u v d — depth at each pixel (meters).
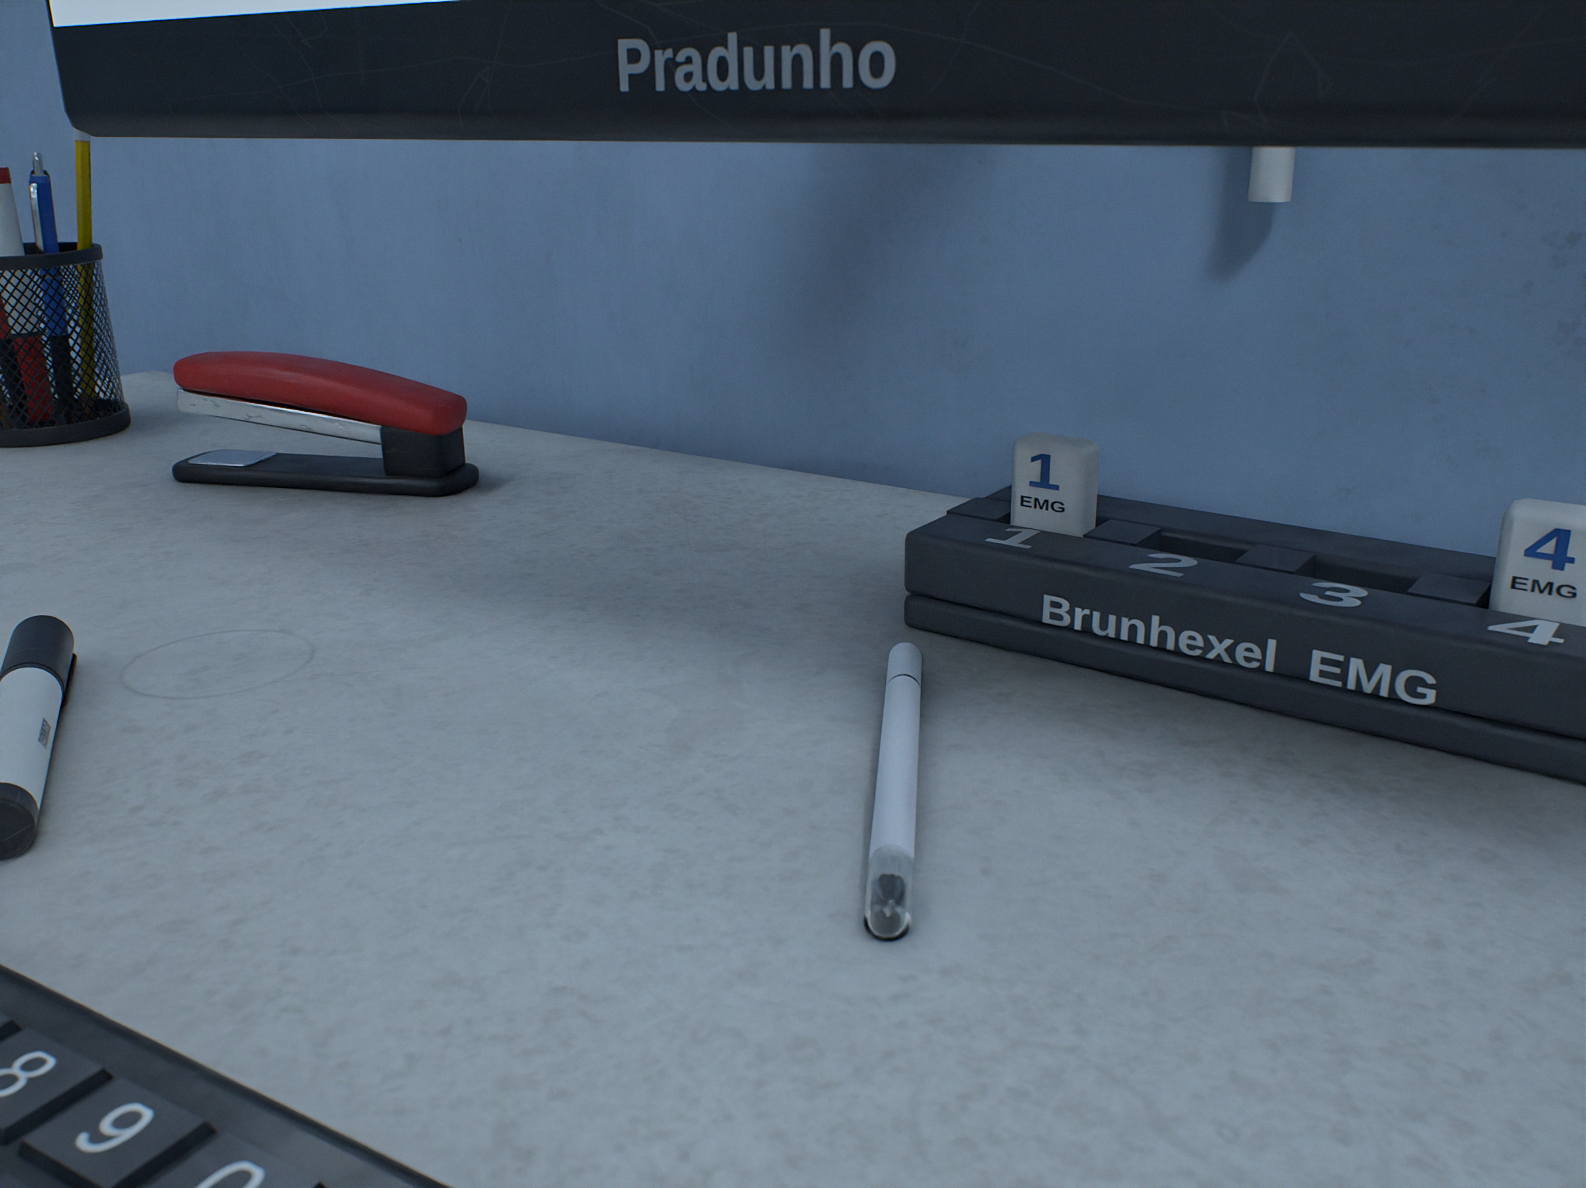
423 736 0.402
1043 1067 0.262
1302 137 0.252
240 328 0.922
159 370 0.986
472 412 0.821
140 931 0.309
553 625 0.485
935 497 0.631
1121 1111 0.251
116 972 0.295
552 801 0.364
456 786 0.373
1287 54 0.246
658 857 0.337
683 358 0.723
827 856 0.336
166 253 0.944
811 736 0.399
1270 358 0.558
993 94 0.278
